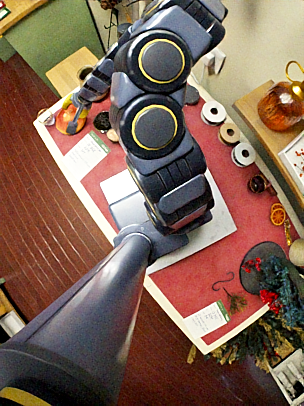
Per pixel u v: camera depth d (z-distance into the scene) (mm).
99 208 630
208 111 595
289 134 367
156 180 205
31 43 807
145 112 159
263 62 357
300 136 344
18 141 1428
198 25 134
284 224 602
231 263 606
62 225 1384
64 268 1372
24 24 663
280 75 343
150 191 209
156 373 1308
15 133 1433
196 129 627
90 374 51
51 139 646
